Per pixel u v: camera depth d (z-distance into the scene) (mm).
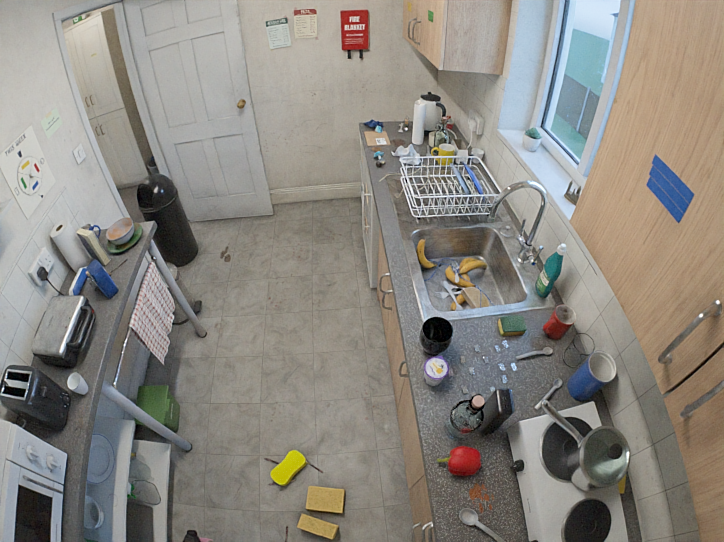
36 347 862
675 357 358
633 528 557
